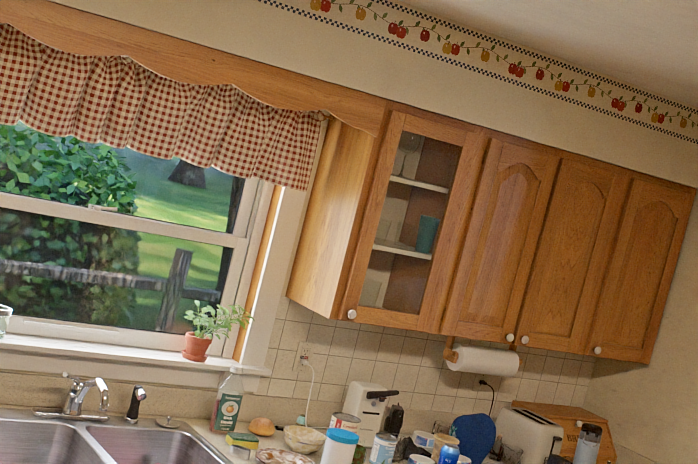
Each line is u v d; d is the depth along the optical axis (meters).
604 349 4.284
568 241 4.068
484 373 4.113
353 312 3.570
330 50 3.354
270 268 3.768
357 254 3.568
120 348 3.570
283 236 3.771
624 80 4.042
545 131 3.886
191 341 3.638
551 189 3.999
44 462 3.291
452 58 3.606
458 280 3.818
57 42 2.920
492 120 3.748
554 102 3.883
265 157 3.639
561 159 3.979
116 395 3.545
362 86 3.441
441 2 3.278
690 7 2.446
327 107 3.405
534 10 3.005
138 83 3.329
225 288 3.781
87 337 3.544
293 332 3.881
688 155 4.311
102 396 3.175
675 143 4.258
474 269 3.854
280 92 3.307
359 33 3.397
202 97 3.470
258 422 3.697
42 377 3.399
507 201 3.870
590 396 4.732
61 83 3.192
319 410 3.989
